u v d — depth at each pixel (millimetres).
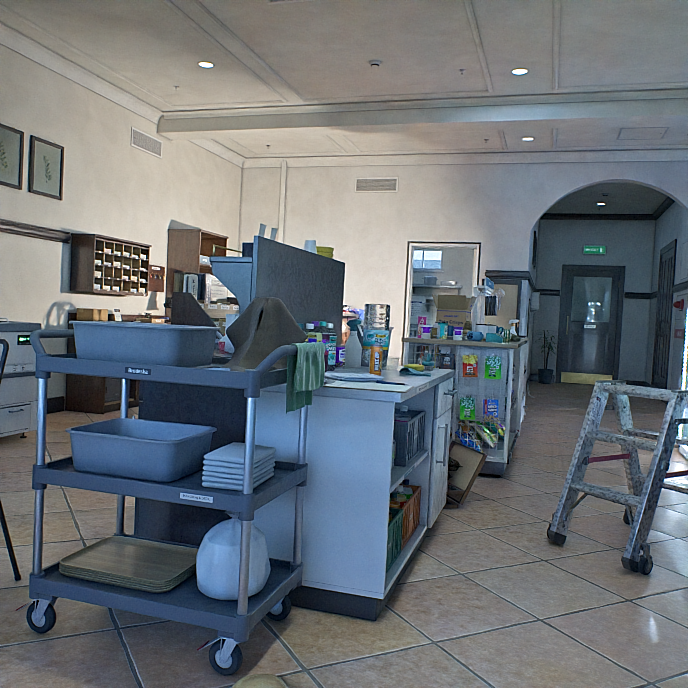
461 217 8882
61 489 3732
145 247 7218
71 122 6324
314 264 3075
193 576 2186
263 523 2397
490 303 6381
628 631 2314
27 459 4393
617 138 7717
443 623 2309
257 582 2031
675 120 6258
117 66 6211
